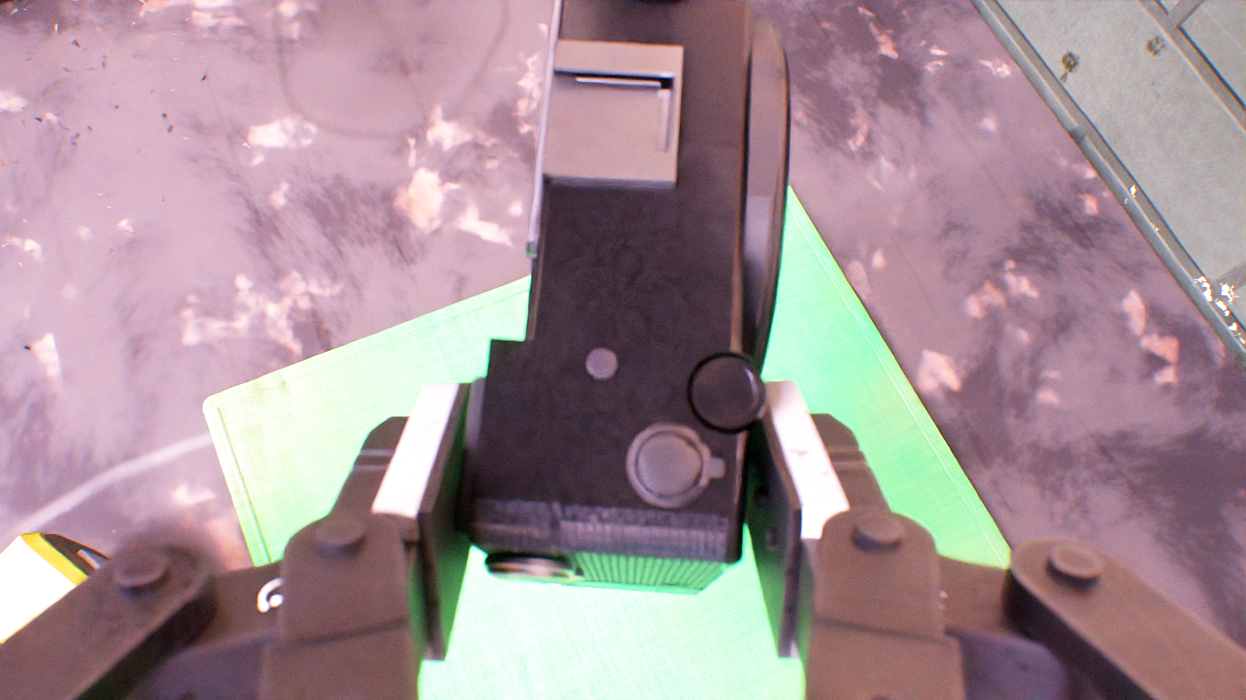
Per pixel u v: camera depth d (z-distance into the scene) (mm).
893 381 432
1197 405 445
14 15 472
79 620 86
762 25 144
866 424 422
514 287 433
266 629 93
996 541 407
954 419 432
